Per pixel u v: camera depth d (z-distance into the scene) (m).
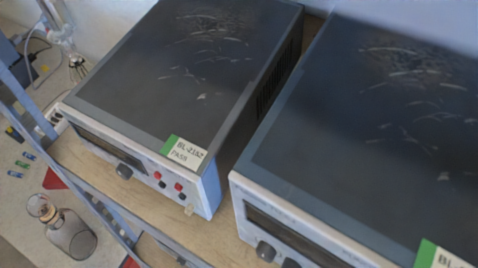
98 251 0.912
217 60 0.451
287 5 0.504
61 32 1.015
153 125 0.399
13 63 1.301
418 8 0.075
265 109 0.488
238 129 0.414
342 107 0.337
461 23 0.072
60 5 1.133
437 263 0.250
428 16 0.075
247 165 0.308
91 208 0.619
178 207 0.450
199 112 0.405
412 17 0.077
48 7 0.954
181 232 0.431
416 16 0.076
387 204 0.279
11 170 1.060
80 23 1.182
